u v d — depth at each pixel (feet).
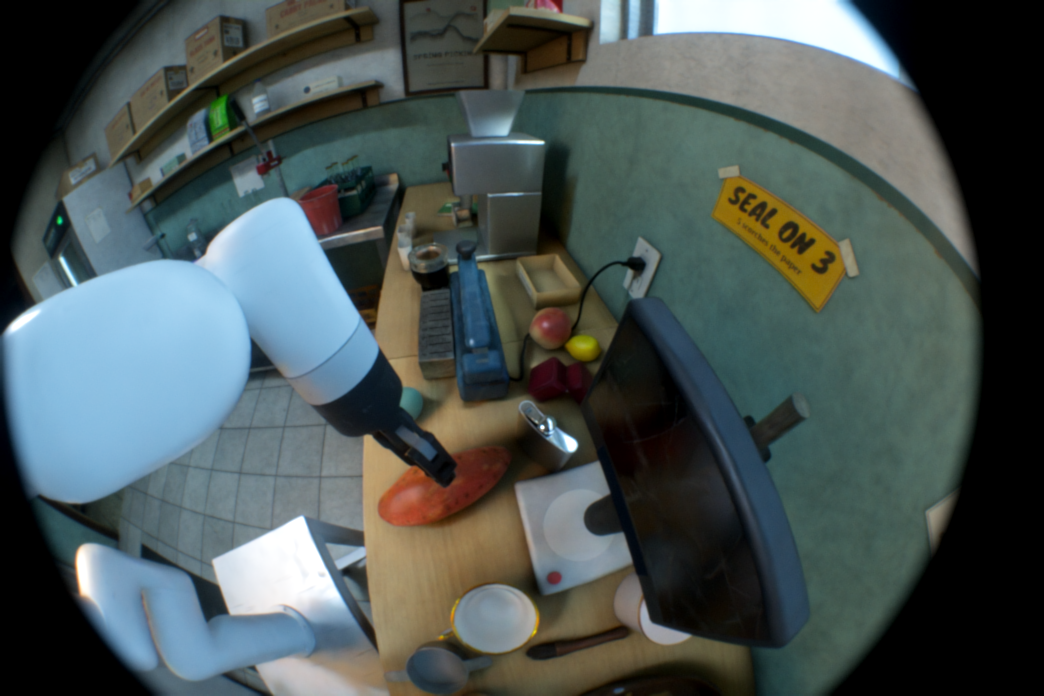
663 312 0.412
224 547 2.336
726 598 0.171
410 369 1.685
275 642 0.525
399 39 2.353
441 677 0.549
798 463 0.562
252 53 1.367
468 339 1.379
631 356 0.449
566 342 1.727
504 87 3.277
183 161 2.087
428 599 0.831
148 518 1.898
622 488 0.501
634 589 0.706
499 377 1.352
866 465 0.244
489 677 0.564
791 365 0.643
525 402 1.181
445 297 1.842
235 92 1.958
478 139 1.738
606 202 1.797
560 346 1.701
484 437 1.390
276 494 3.260
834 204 0.339
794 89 0.269
